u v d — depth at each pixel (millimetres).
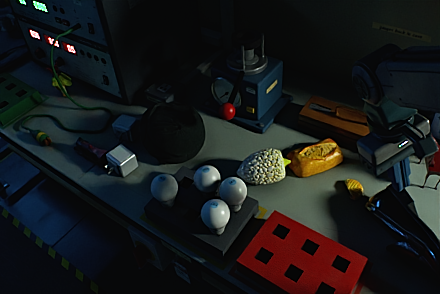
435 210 887
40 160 1089
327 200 928
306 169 965
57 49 1285
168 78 1245
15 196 2059
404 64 456
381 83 526
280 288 744
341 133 1042
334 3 1093
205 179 849
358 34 1106
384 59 508
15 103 1214
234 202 828
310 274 756
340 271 757
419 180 952
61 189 2077
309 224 884
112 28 1061
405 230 781
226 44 1393
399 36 1039
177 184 871
